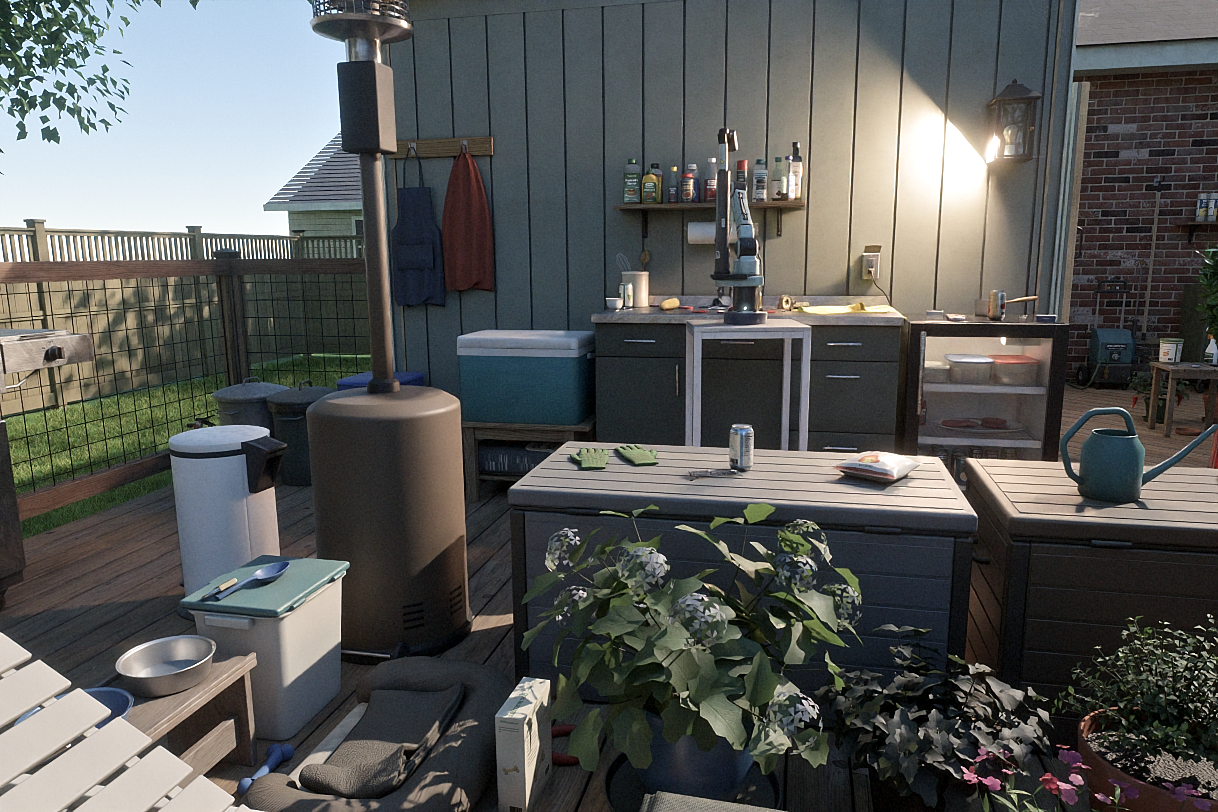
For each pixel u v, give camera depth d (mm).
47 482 5813
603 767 1935
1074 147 4046
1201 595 1818
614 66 4084
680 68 4017
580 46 4103
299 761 1967
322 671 2172
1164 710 1453
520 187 4296
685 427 3544
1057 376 3356
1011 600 1909
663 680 1497
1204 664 1407
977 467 2308
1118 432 2034
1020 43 3679
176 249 10602
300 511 3891
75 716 1221
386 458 2327
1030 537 1887
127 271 4043
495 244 4380
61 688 1251
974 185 3822
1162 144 6989
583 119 4163
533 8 4120
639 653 1460
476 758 1768
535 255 4342
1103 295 7287
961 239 3874
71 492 3771
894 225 3939
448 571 2496
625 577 1412
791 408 3586
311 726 2114
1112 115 7032
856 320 3428
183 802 1190
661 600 1372
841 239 3992
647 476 2237
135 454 6720
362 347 13246
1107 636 1876
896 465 2147
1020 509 1924
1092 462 1987
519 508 2156
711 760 1557
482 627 2665
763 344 3564
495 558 3269
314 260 4633
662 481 2187
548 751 1885
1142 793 1420
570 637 2180
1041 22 3647
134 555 3339
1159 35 6618
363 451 2317
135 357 10006
